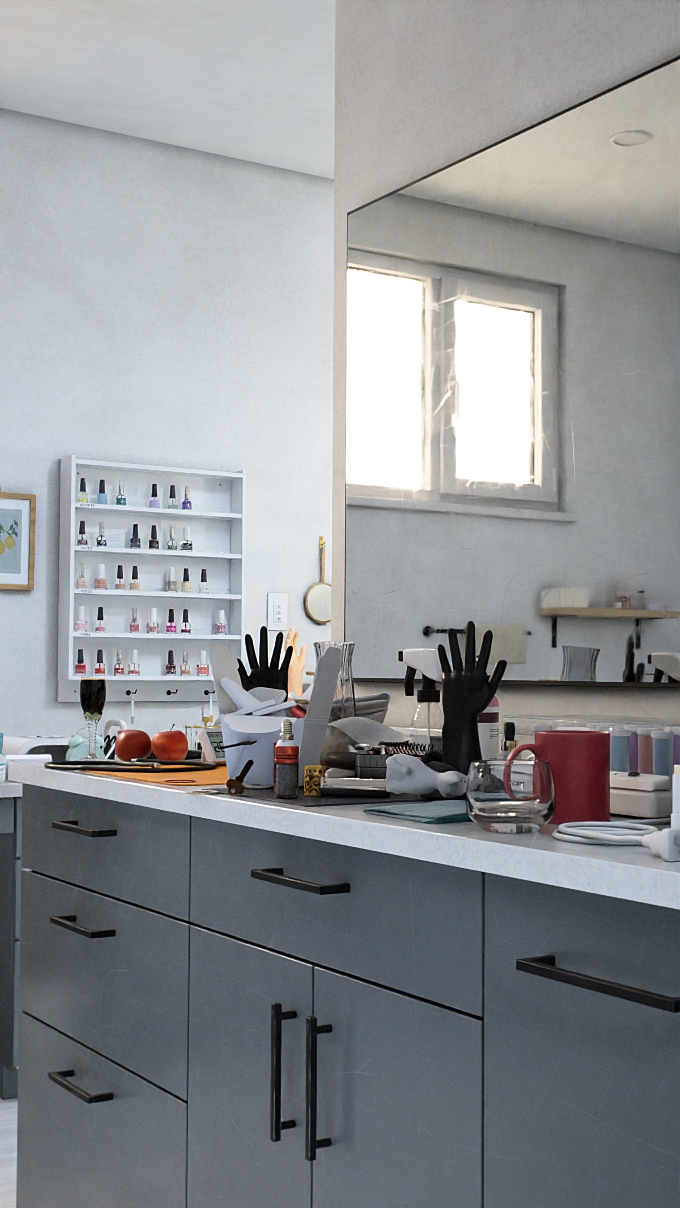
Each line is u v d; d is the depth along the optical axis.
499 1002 1.441
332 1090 1.690
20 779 2.488
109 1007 2.217
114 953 2.207
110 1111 2.203
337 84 2.935
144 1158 2.101
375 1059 1.618
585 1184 1.331
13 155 4.207
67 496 4.199
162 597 4.400
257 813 1.803
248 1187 1.847
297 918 1.765
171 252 4.465
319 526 4.716
